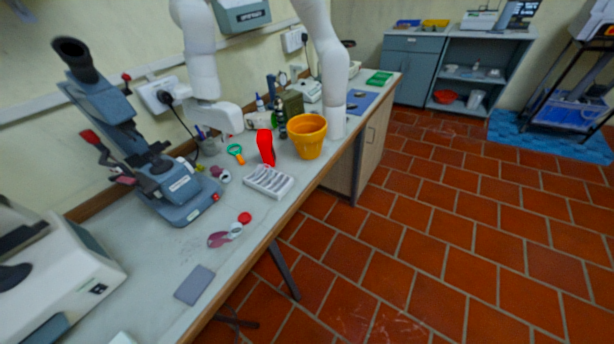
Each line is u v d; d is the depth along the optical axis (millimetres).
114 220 623
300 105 877
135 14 581
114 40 563
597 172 1602
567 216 1363
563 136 1933
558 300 1044
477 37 1802
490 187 1582
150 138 716
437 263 1218
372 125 1166
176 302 446
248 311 1119
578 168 1646
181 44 699
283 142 846
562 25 1776
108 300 460
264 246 540
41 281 384
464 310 1045
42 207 555
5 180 490
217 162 786
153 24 621
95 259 431
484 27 1797
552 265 1160
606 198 1434
